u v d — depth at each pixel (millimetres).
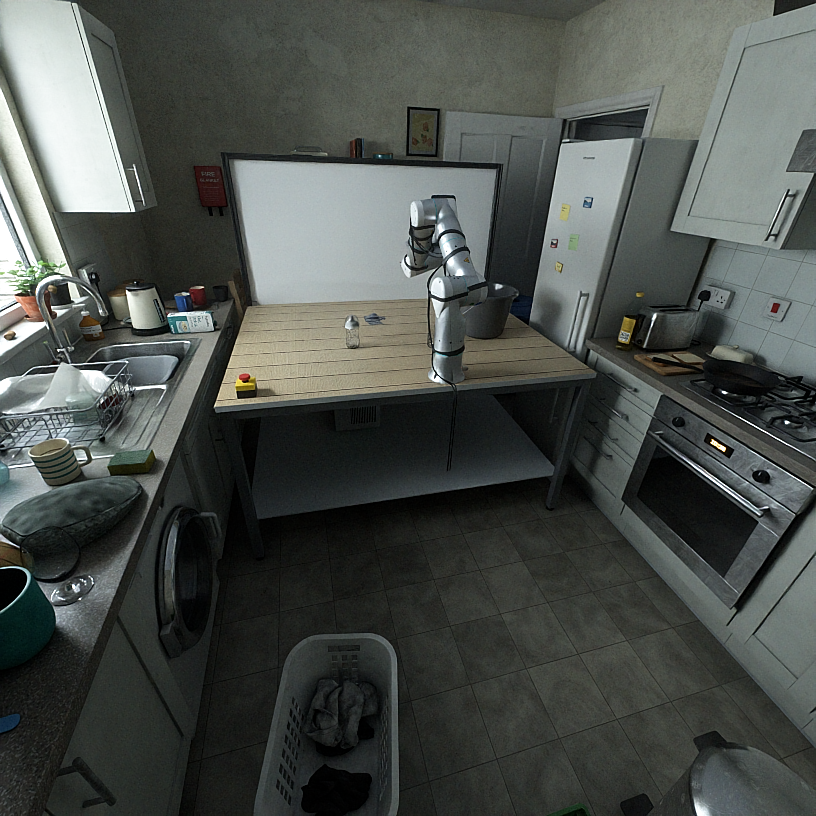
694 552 1623
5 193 1676
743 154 1585
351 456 2287
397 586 1848
